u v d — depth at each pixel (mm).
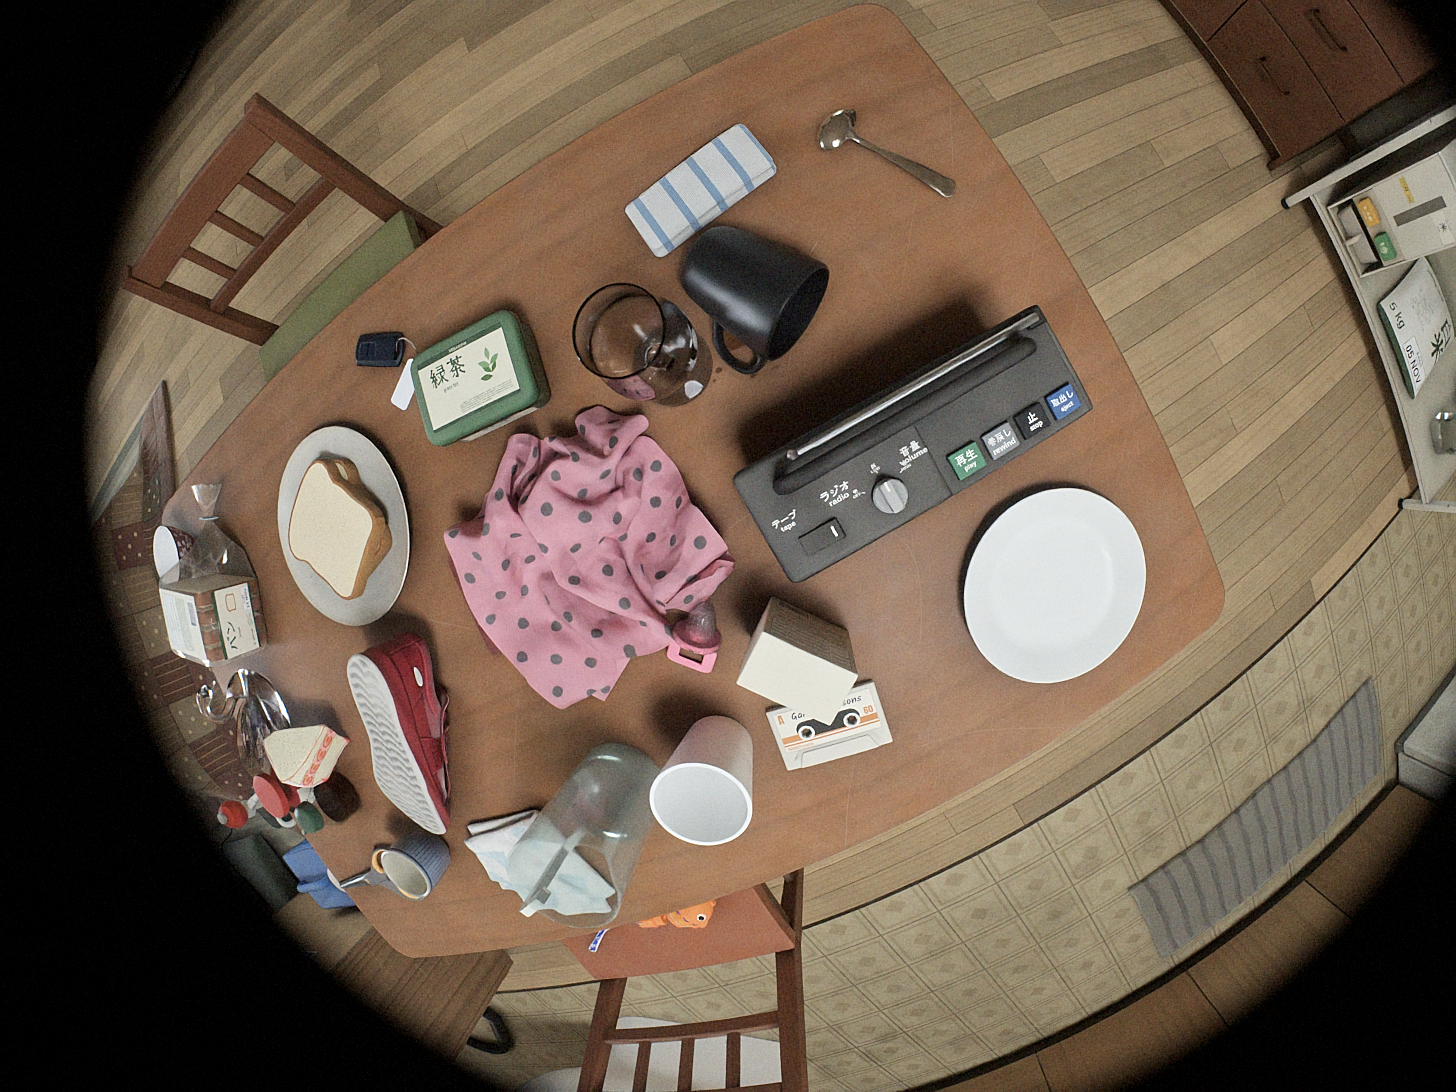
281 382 591
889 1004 1240
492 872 562
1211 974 1072
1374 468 1295
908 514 452
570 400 591
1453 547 1288
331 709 578
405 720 485
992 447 449
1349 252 1163
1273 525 1289
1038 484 591
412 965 855
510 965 1142
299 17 1331
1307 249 1313
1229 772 1267
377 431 589
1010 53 1323
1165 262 1308
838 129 588
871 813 579
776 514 451
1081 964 1244
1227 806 1263
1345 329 1307
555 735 580
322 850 568
